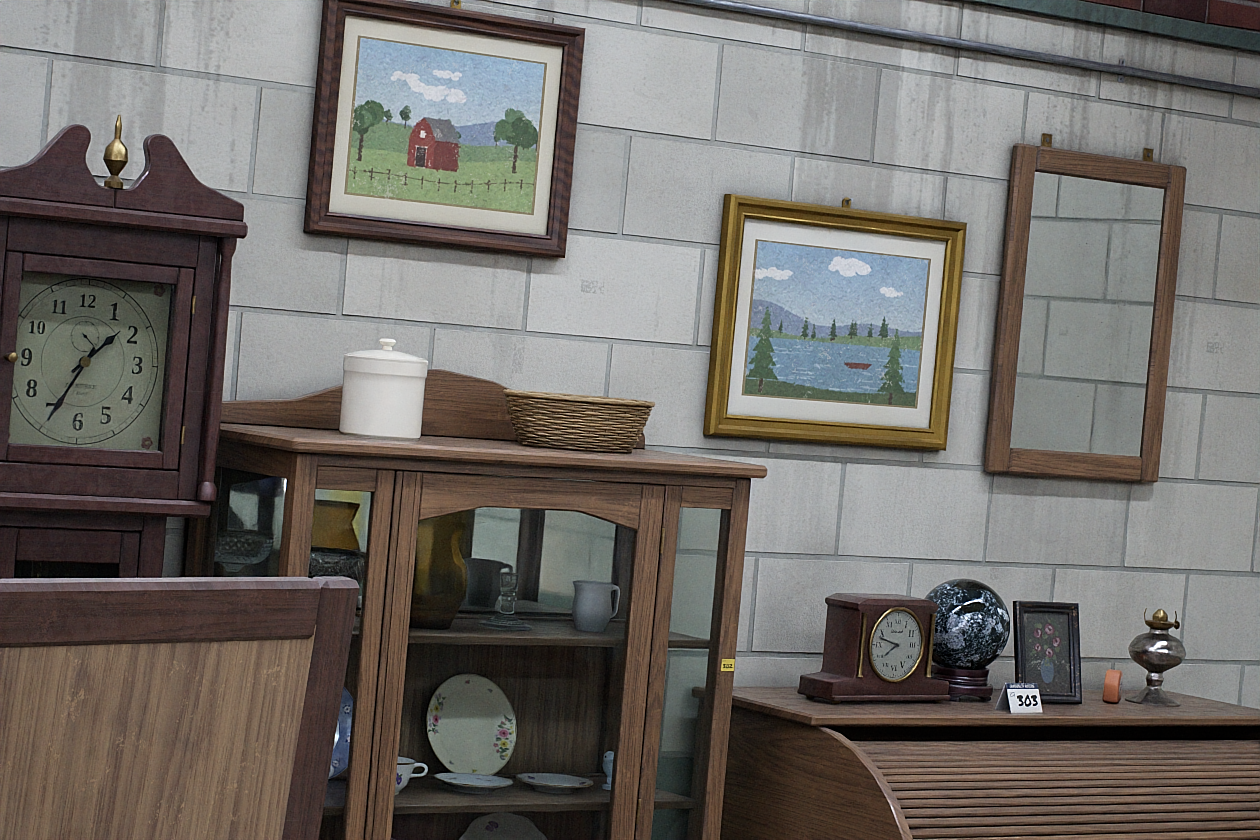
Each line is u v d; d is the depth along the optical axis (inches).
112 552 207.48
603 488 222.25
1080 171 265.98
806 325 251.43
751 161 247.62
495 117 233.30
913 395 258.35
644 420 229.27
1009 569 266.33
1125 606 274.41
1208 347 277.88
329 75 224.26
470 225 232.79
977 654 251.31
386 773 213.74
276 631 110.67
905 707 244.36
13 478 201.55
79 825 105.49
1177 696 271.59
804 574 253.75
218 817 110.50
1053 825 236.46
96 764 105.56
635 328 242.47
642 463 222.86
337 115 225.69
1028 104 263.68
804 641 254.24
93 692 104.83
